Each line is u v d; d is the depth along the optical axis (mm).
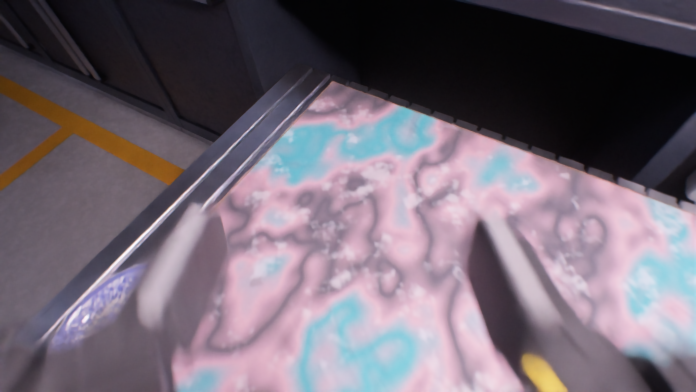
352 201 684
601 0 565
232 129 809
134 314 75
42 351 70
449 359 523
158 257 95
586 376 65
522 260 90
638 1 559
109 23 1444
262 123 814
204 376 529
